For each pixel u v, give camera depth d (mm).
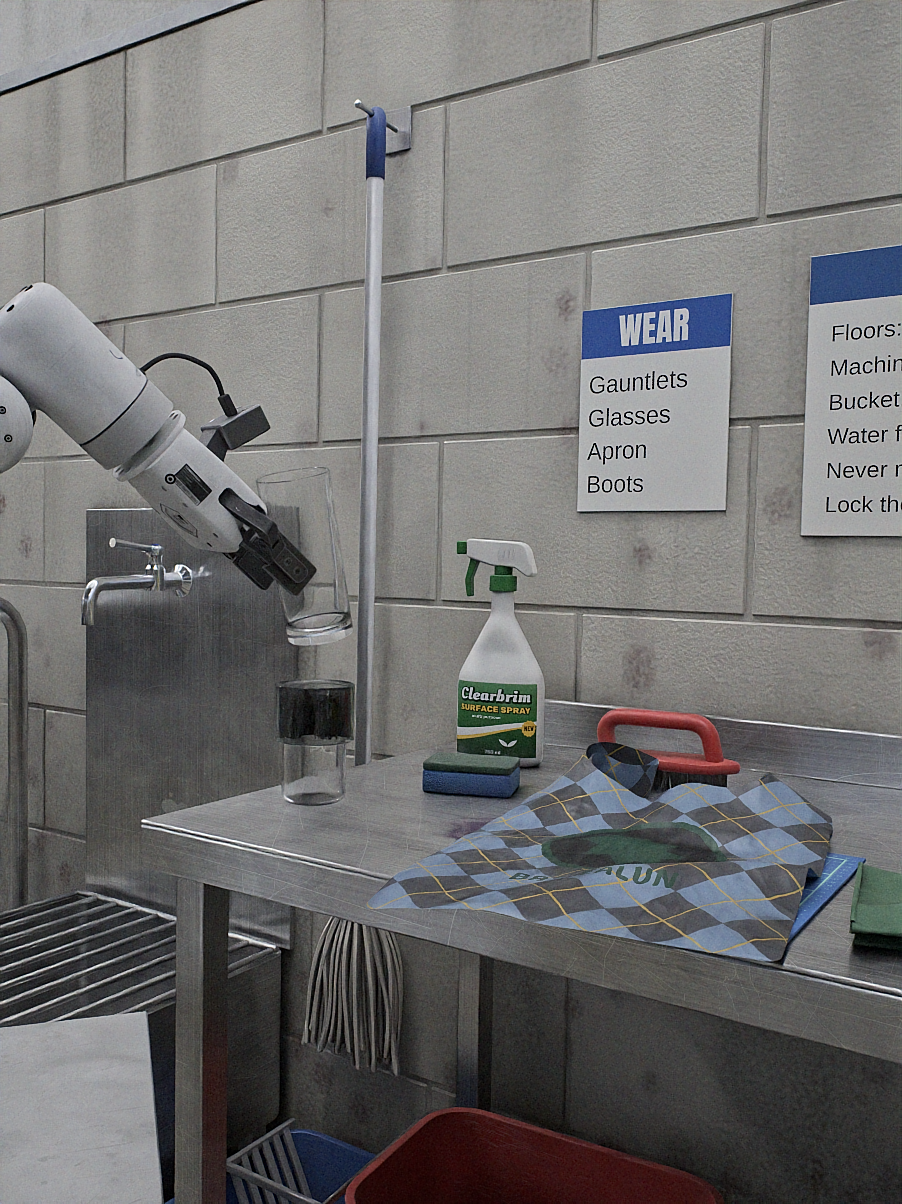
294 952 1684
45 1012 1868
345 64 1573
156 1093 1452
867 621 1198
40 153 1967
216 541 860
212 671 1745
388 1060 1484
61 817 1996
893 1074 1195
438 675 1516
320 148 1604
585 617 1386
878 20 1168
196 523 851
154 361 857
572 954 734
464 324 1474
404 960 1566
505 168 1430
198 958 984
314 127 1609
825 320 1206
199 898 981
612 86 1342
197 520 844
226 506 843
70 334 772
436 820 993
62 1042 906
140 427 808
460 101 1466
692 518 1303
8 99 2014
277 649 1665
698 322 1287
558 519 1404
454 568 1496
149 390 818
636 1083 1368
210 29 1721
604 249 1358
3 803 2094
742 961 670
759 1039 1278
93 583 1621
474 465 1472
